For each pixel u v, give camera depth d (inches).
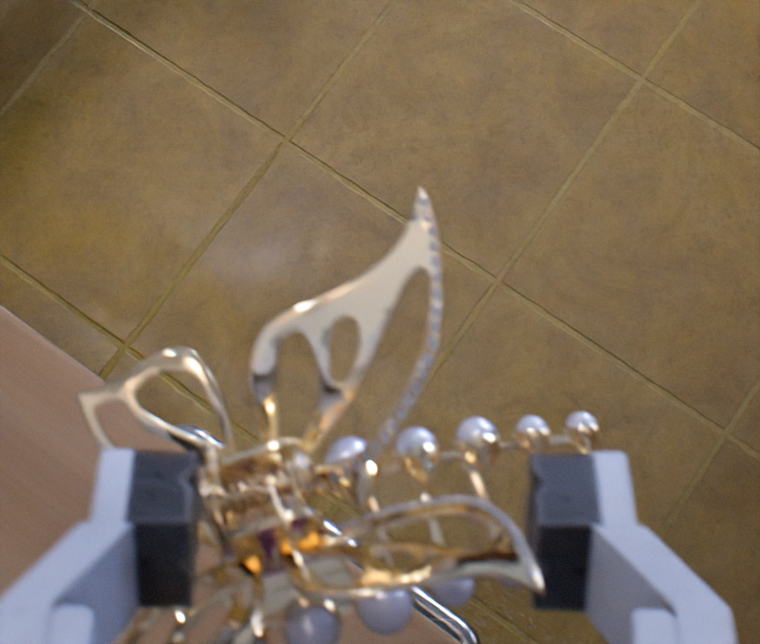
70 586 11.21
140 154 62.75
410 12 64.37
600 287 60.16
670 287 60.05
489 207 61.42
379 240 61.14
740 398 58.51
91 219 61.91
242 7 64.75
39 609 11.03
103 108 63.48
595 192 61.45
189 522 11.74
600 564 11.76
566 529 11.76
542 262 60.58
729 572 56.43
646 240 60.71
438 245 12.91
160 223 61.74
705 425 58.23
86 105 63.56
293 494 13.42
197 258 61.20
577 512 11.82
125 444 24.53
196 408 59.21
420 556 11.88
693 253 60.46
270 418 13.03
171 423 59.06
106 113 63.41
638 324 59.61
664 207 61.13
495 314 59.97
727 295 59.85
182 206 61.94
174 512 11.75
